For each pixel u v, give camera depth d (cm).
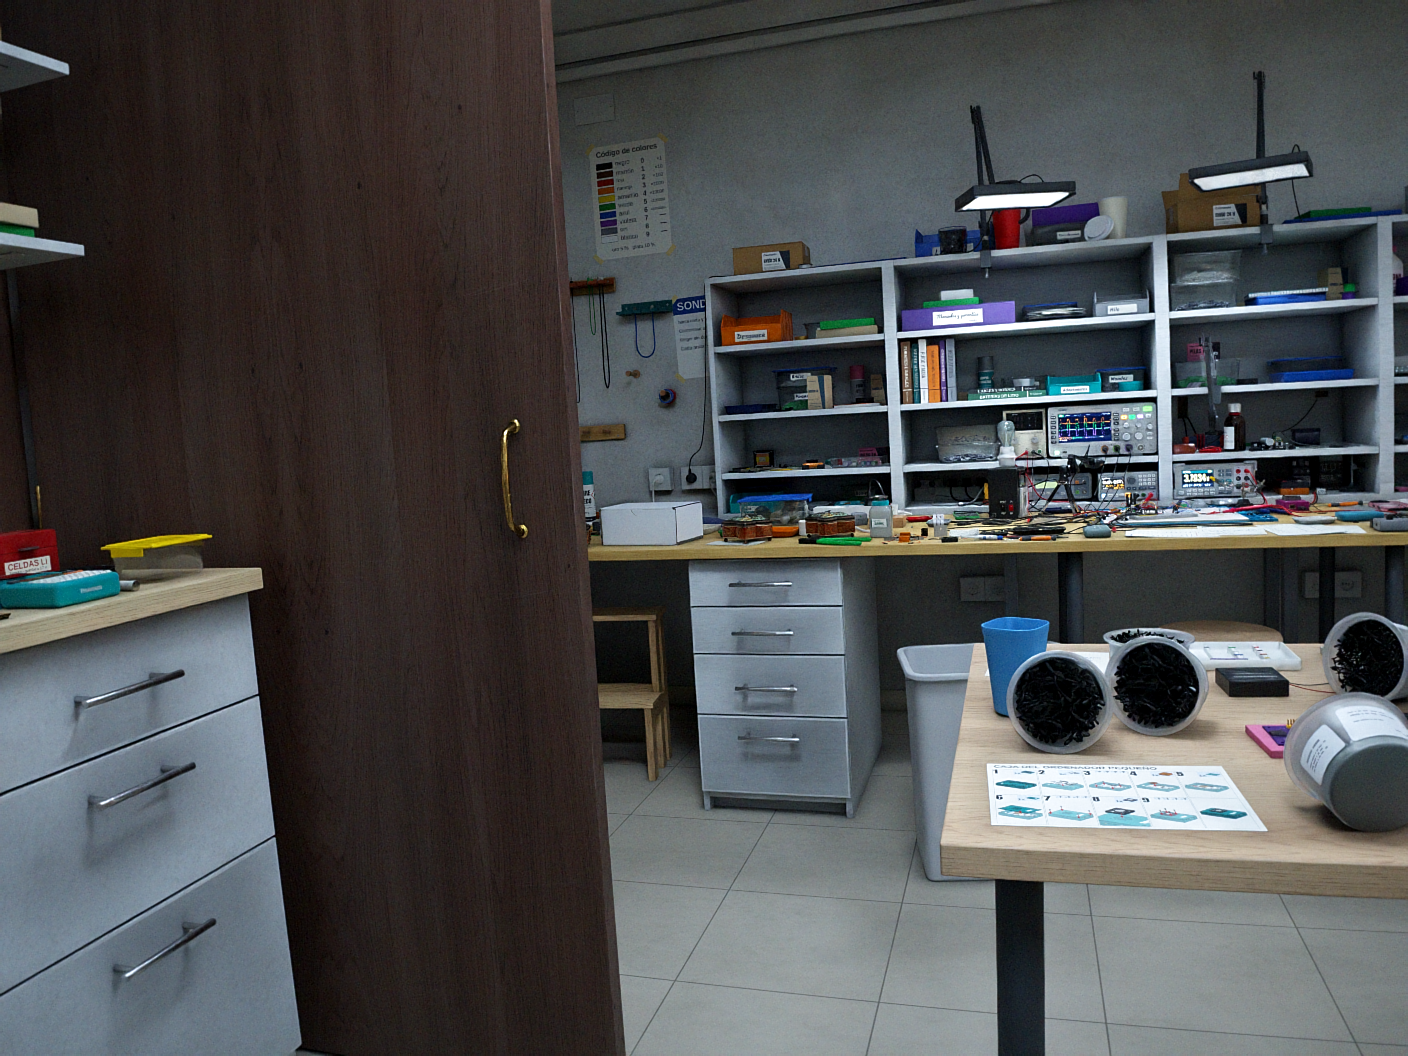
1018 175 338.8
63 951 128.8
